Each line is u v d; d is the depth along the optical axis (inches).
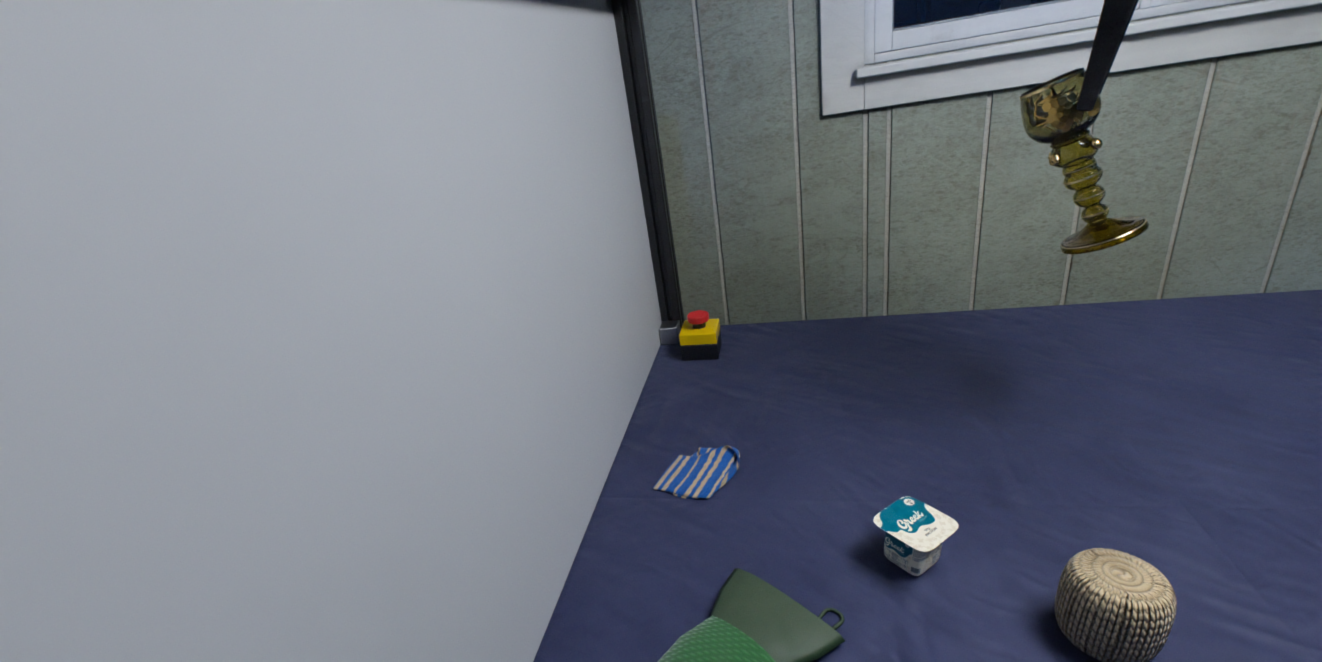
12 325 8.28
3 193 8.25
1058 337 38.46
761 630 21.48
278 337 12.50
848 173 55.32
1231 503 24.55
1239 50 45.92
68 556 8.78
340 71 14.61
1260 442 27.35
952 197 54.71
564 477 27.04
